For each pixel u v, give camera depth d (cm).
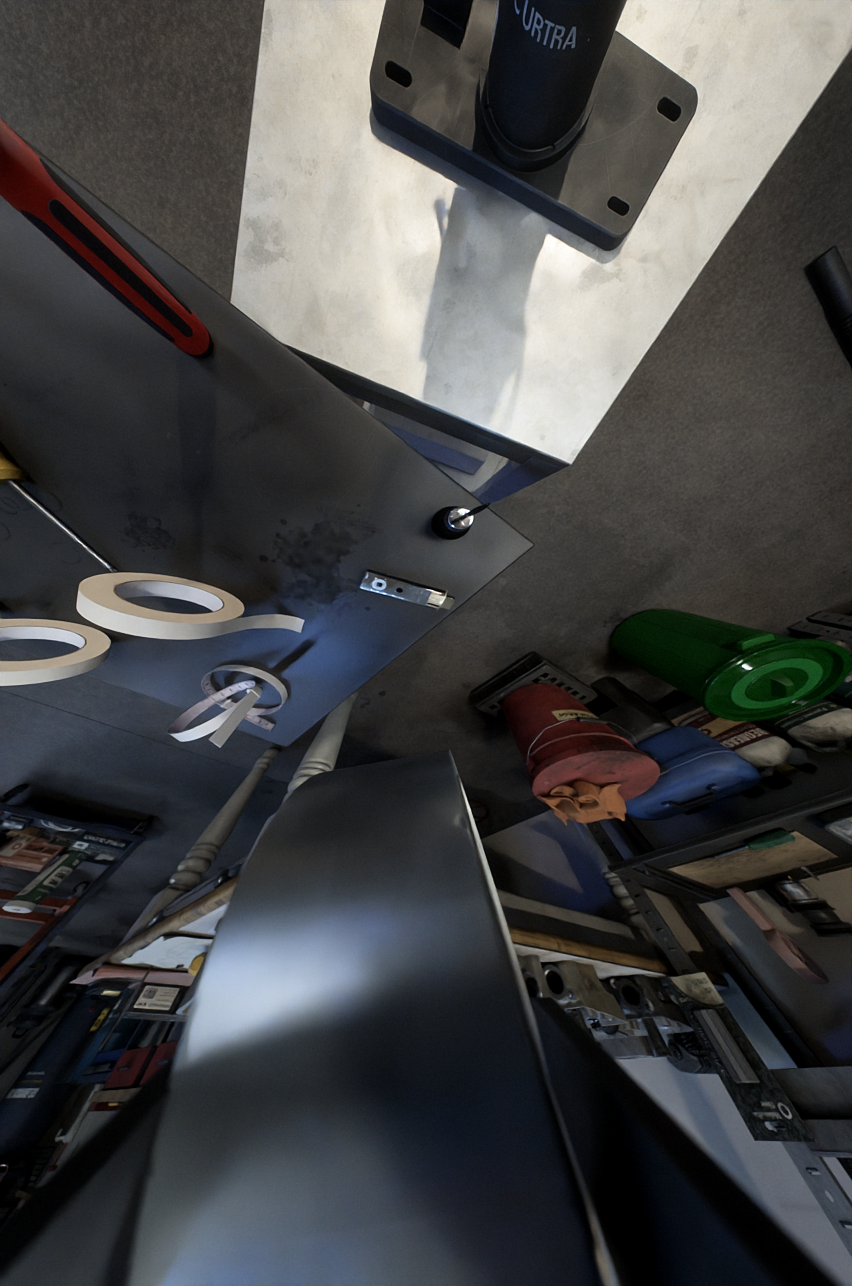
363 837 6.0
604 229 18.5
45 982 286.8
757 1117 48.7
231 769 140.6
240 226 18.8
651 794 79.3
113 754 133.7
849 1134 44.0
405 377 22.8
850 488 78.0
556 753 68.2
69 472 20.9
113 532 23.1
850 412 69.3
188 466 20.8
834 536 84.7
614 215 18.2
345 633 28.3
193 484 21.4
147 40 44.3
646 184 17.6
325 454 20.5
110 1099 151.0
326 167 17.7
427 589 24.0
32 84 46.1
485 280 20.2
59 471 20.9
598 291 20.5
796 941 75.2
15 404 18.9
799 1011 68.7
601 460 74.0
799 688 65.4
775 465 75.0
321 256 19.5
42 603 26.3
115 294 13.0
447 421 25.8
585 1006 52.3
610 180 17.5
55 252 15.5
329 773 9.5
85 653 24.6
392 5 14.6
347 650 29.4
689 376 65.6
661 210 18.7
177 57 45.0
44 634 25.7
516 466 31.9
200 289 16.3
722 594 94.1
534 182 17.5
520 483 35.8
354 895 5.0
